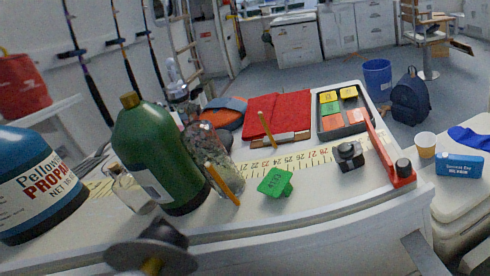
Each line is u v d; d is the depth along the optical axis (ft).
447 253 1.478
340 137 1.249
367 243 0.653
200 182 0.458
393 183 0.784
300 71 8.165
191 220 0.304
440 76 7.838
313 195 0.719
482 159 1.855
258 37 8.906
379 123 1.455
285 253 0.417
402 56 10.152
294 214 0.558
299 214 0.566
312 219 0.581
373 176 0.903
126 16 1.397
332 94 1.701
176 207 0.288
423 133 2.432
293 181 0.773
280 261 0.399
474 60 9.303
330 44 9.555
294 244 0.444
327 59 9.608
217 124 0.960
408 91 4.982
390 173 0.841
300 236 0.462
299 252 0.457
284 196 0.662
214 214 0.393
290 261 0.427
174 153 0.379
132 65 1.456
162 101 2.129
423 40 6.748
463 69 8.388
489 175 1.925
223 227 0.347
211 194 0.480
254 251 0.339
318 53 9.274
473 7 12.653
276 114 1.385
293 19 8.427
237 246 0.305
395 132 4.694
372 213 0.651
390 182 0.871
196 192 0.406
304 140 1.179
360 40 10.405
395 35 12.020
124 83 1.200
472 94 6.403
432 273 0.560
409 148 2.445
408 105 4.974
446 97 6.313
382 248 0.717
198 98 3.220
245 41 8.488
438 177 1.959
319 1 9.705
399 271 0.873
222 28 6.286
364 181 0.863
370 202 0.742
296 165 0.889
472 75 7.787
